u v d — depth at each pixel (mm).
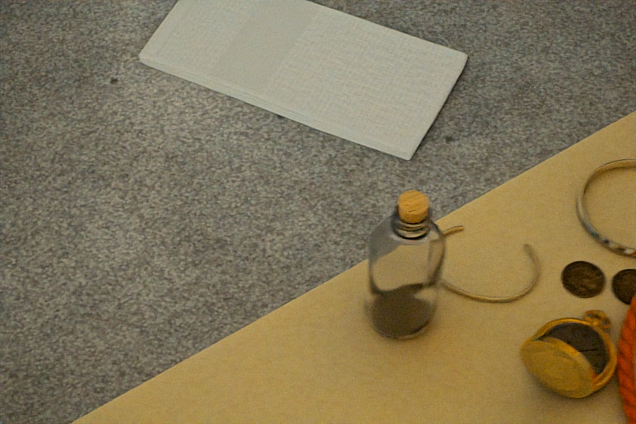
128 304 1608
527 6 1932
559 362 679
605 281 755
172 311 1603
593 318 730
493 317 741
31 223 1678
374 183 1729
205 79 1821
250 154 1754
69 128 1774
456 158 1757
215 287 1626
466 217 782
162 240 1667
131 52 1860
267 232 1677
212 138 1769
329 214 1697
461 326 737
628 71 1858
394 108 1793
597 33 1902
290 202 1707
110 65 1845
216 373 715
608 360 713
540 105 1817
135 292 1619
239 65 1835
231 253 1657
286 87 1811
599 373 708
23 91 1812
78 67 1841
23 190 1710
